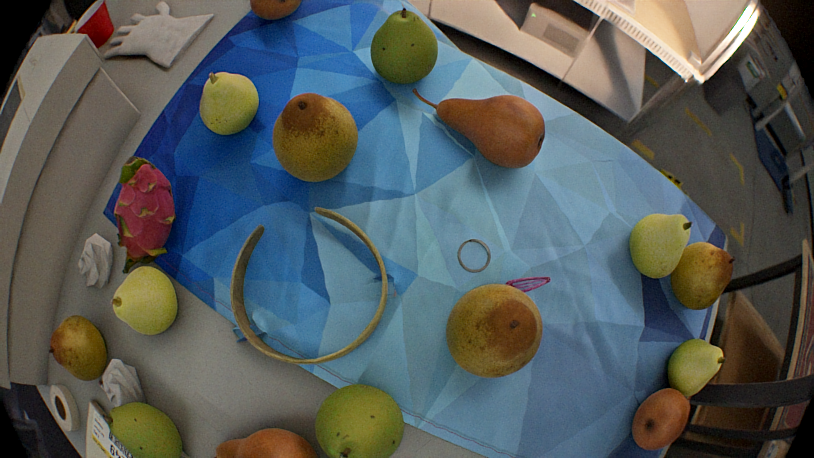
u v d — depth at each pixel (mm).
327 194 370
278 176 372
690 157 1412
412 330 346
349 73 403
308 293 349
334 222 364
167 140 378
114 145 358
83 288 332
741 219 1368
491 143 334
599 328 353
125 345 324
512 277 361
